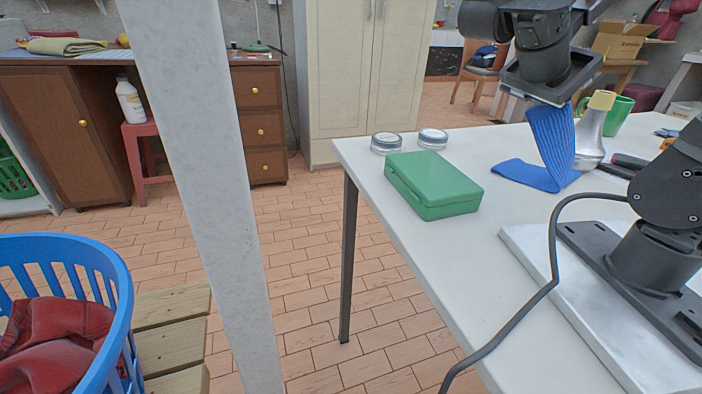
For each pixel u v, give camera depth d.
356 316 1.127
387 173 0.515
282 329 1.065
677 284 0.288
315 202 1.749
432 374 0.965
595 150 0.558
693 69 2.541
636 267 0.301
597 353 0.267
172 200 1.680
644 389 0.231
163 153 1.815
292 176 1.989
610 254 0.339
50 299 0.443
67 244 0.425
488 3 0.356
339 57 1.681
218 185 0.230
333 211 1.685
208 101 0.197
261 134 1.619
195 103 0.195
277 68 1.472
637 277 0.302
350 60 1.711
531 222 0.437
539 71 0.372
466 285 0.329
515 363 0.259
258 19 1.794
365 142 0.653
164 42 0.172
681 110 2.598
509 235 0.383
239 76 1.431
